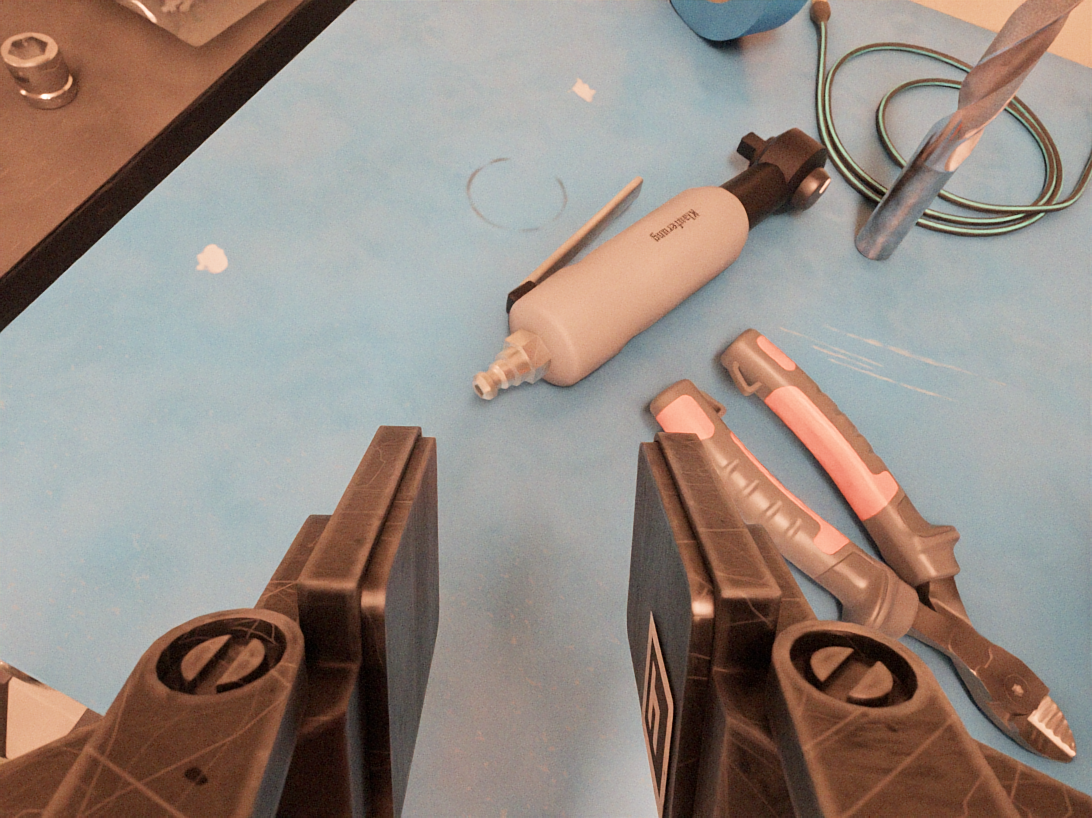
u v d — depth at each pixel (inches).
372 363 12.86
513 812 9.79
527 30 17.88
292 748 2.23
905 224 14.57
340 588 2.55
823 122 17.24
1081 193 17.12
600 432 12.73
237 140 15.02
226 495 11.41
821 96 17.70
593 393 13.10
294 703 2.26
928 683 2.31
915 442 13.40
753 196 14.18
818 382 13.80
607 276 12.30
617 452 12.58
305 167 14.88
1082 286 15.87
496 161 15.59
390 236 14.28
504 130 16.09
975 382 14.24
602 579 11.47
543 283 12.40
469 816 9.70
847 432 12.14
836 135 17.06
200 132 17.72
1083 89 19.45
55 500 11.06
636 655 3.95
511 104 16.52
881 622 10.80
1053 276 15.91
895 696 2.37
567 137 16.22
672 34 18.49
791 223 15.75
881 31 19.65
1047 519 12.95
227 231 13.87
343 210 14.45
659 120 16.85
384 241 14.20
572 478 12.24
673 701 2.95
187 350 12.55
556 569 11.46
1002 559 12.46
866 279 15.22
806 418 12.28
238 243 13.77
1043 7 10.98
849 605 11.22
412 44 17.12
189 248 13.58
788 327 14.35
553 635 10.97
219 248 13.66
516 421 12.64
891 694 2.39
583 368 12.09
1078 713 11.34
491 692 10.48
